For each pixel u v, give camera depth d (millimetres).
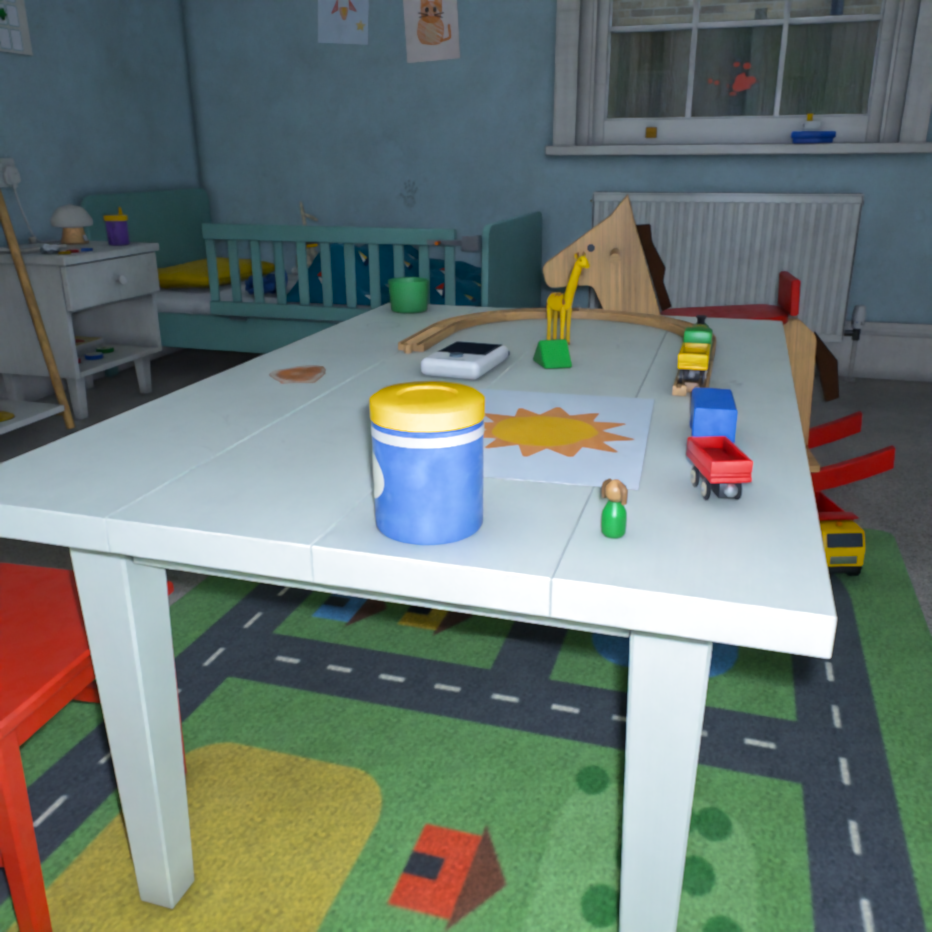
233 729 1242
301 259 2821
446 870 997
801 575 594
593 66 3171
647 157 3168
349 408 987
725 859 1012
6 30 2696
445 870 997
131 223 3251
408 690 1330
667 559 618
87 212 2849
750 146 3028
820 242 2983
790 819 1072
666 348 1282
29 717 851
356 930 921
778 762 1171
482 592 610
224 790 1124
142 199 3298
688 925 926
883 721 1255
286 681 1354
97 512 703
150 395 2977
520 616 703
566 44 3110
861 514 1980
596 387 1071
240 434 897
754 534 658
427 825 1063
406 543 645
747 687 1334
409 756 1185
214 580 1679
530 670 1380
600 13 3128
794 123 3058
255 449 851
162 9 3388
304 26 3384
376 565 629
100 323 3010
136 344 2994
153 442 873
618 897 961
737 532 662
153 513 701
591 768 1160
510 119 3267
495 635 1480
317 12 3352
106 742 1216
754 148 3026
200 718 1266
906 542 1838
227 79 3543
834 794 1113
